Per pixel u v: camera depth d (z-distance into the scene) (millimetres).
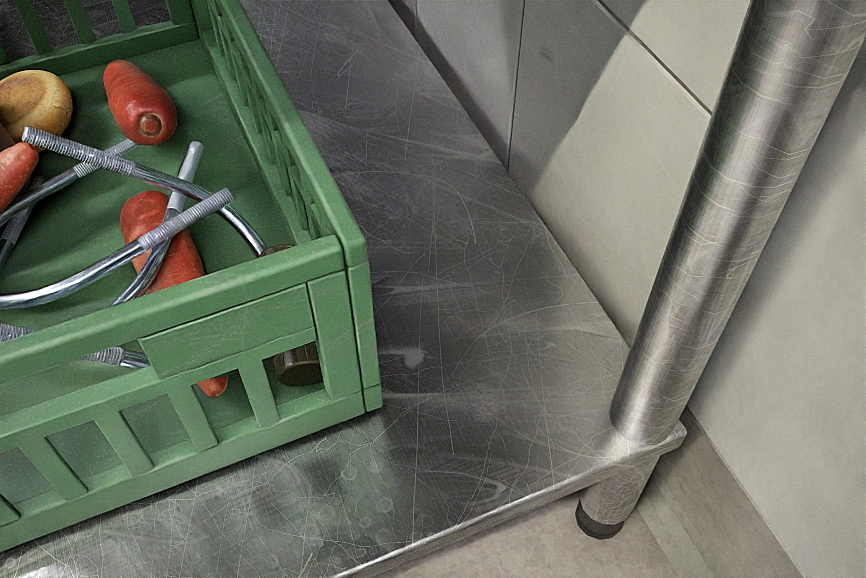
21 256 523
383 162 594
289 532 421
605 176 518
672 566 559
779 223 375
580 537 573
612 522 543
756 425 446
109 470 410
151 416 450
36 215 546
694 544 557
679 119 423
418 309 511
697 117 408
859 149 316
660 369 393
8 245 519
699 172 307
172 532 420
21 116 555
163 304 326
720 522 519
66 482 387
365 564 411
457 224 556
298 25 703
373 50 679
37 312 495
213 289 331
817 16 235
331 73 660
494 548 568
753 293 411
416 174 586
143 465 404
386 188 577
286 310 360
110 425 368
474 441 453
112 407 359
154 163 577
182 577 406
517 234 550
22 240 532
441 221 557
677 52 406
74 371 468
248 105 588
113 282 509
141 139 524
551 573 557
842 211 335
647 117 451
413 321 505
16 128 550
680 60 406
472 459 447
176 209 488
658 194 466
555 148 574
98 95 625
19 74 578
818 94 257
